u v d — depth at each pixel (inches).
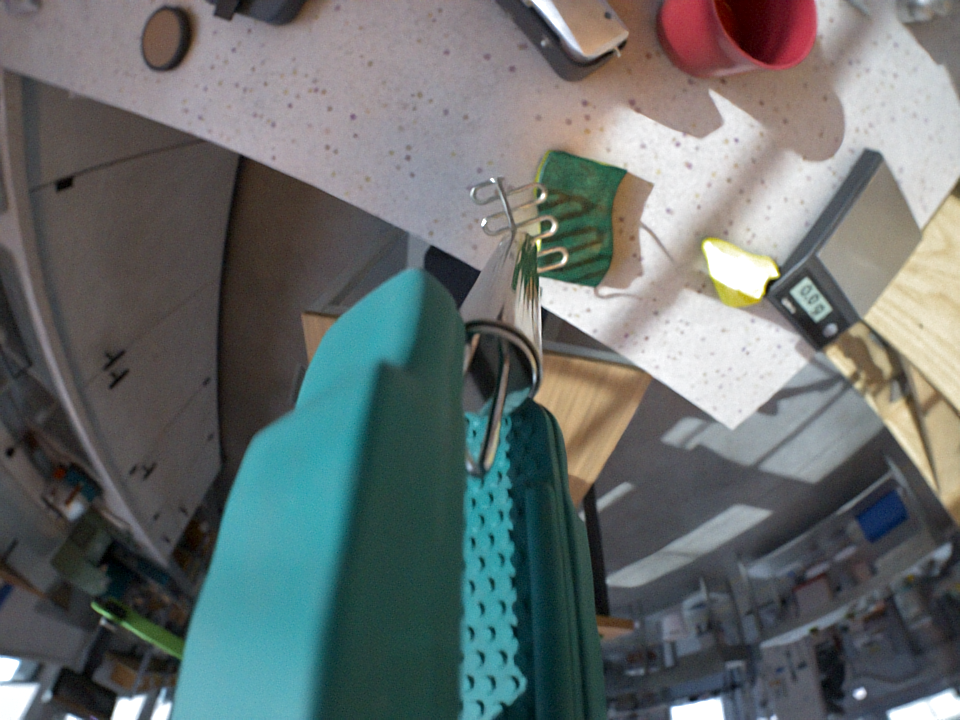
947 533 90.34
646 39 7.72
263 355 63.36
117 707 69.41
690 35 6.03
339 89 9.51
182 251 36.17
